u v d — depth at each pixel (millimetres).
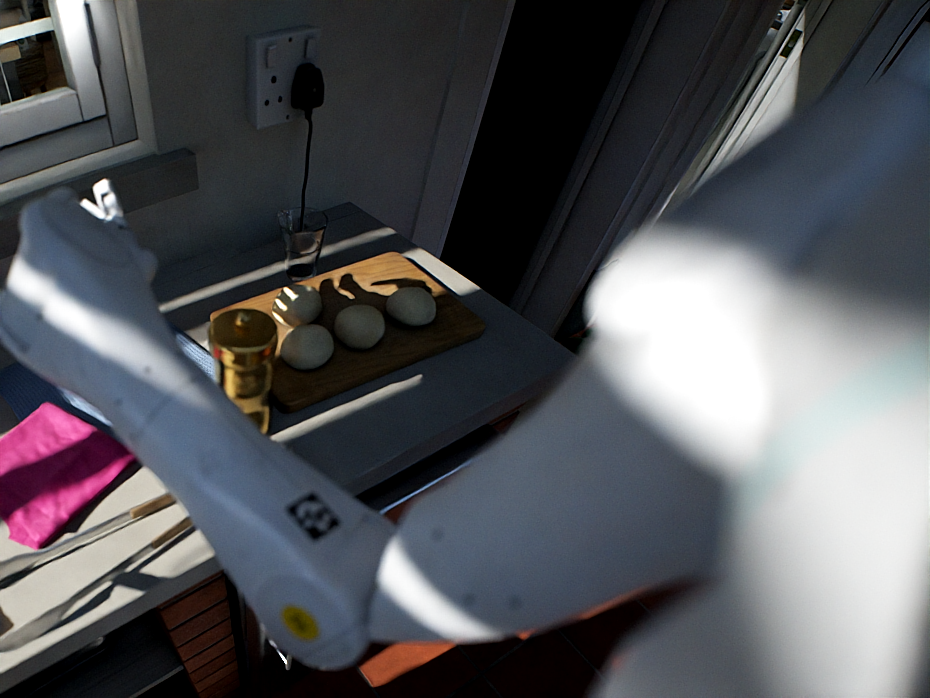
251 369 555
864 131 88
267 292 830
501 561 209
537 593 207
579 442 167
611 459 159
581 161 1524
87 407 717
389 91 837
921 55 1682
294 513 309
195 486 324
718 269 111
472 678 1406
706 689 69
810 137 106
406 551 254
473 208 1901
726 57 1169
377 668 1430
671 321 126
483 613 232
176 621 763
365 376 702
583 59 1320
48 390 738
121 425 333
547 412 189
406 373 724
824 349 79
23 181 705
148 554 597
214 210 858
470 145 1023
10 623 562
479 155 1776
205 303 822
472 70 866
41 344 332
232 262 878
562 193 1632
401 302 714
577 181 1561
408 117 898
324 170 903
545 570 198
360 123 861
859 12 1320
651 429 145
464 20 781
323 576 295
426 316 717
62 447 671
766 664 57
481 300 802
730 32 1081
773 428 80
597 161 1484
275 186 880
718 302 115
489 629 241
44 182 699
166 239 855
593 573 187
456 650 1444
